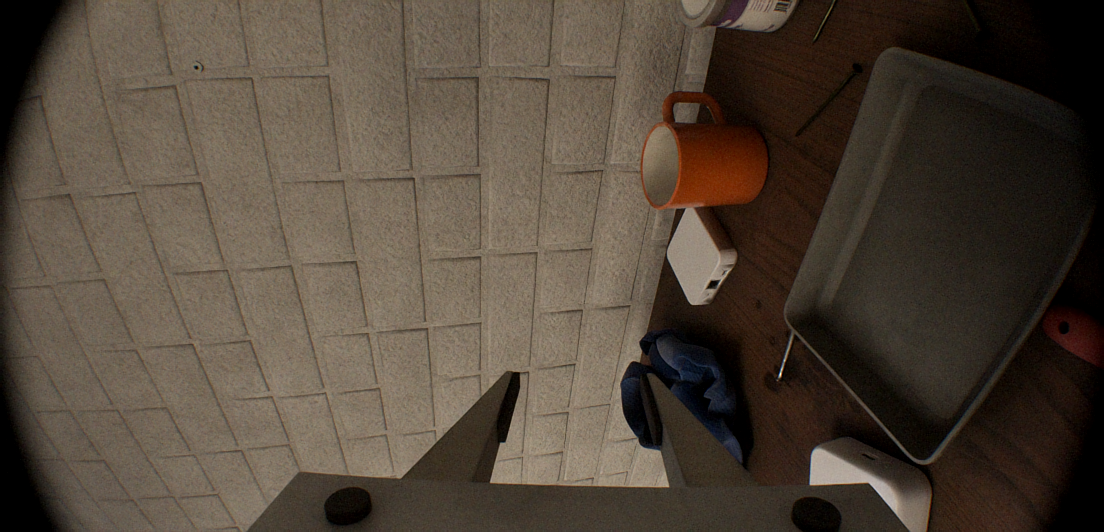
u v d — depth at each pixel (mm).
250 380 648
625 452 958
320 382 680
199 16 409
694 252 544
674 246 587
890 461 319
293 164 509
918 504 291
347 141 513
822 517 57
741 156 433
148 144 457
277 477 767
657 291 690
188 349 597
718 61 506
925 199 295
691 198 441
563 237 644
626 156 599
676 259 585
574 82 533
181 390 629
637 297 740
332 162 519
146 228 503
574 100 545
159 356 591
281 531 58
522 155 567
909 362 314
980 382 264
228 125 470
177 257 529
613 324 754
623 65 540
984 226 258
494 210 597
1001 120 240
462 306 666
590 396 836
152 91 432
